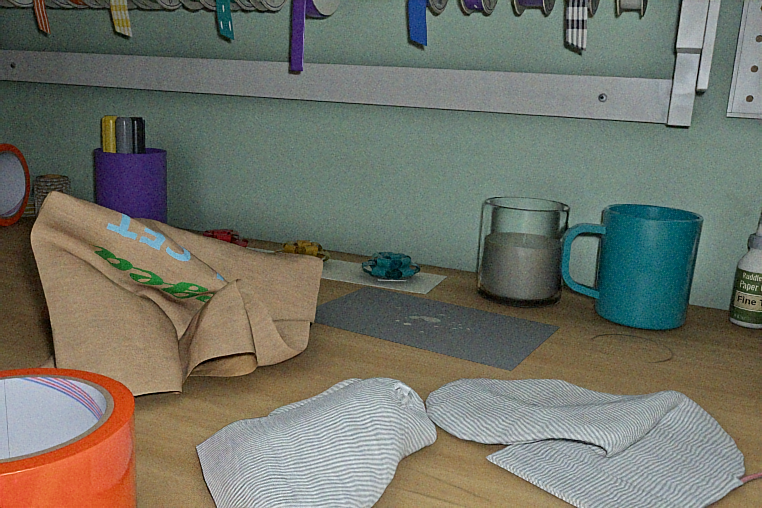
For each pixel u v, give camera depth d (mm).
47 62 934
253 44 833
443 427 408
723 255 681
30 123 990
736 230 672
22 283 644
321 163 828
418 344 545
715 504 349
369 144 800
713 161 669
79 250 453
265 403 432
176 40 873
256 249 820
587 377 499
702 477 364
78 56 912
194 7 771
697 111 667
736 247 675
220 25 729
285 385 459
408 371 493
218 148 879
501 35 723
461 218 775
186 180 906
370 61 782
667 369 523
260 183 865
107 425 288
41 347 499
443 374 491
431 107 745
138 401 425
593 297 701
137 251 448
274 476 312
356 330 568
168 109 897
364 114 796
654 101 662
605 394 452
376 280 717
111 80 899
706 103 663
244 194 876
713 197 675
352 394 372
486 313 630
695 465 378
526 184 741
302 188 844
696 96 665
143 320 440
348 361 504
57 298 421
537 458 376
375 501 320
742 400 475
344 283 702
